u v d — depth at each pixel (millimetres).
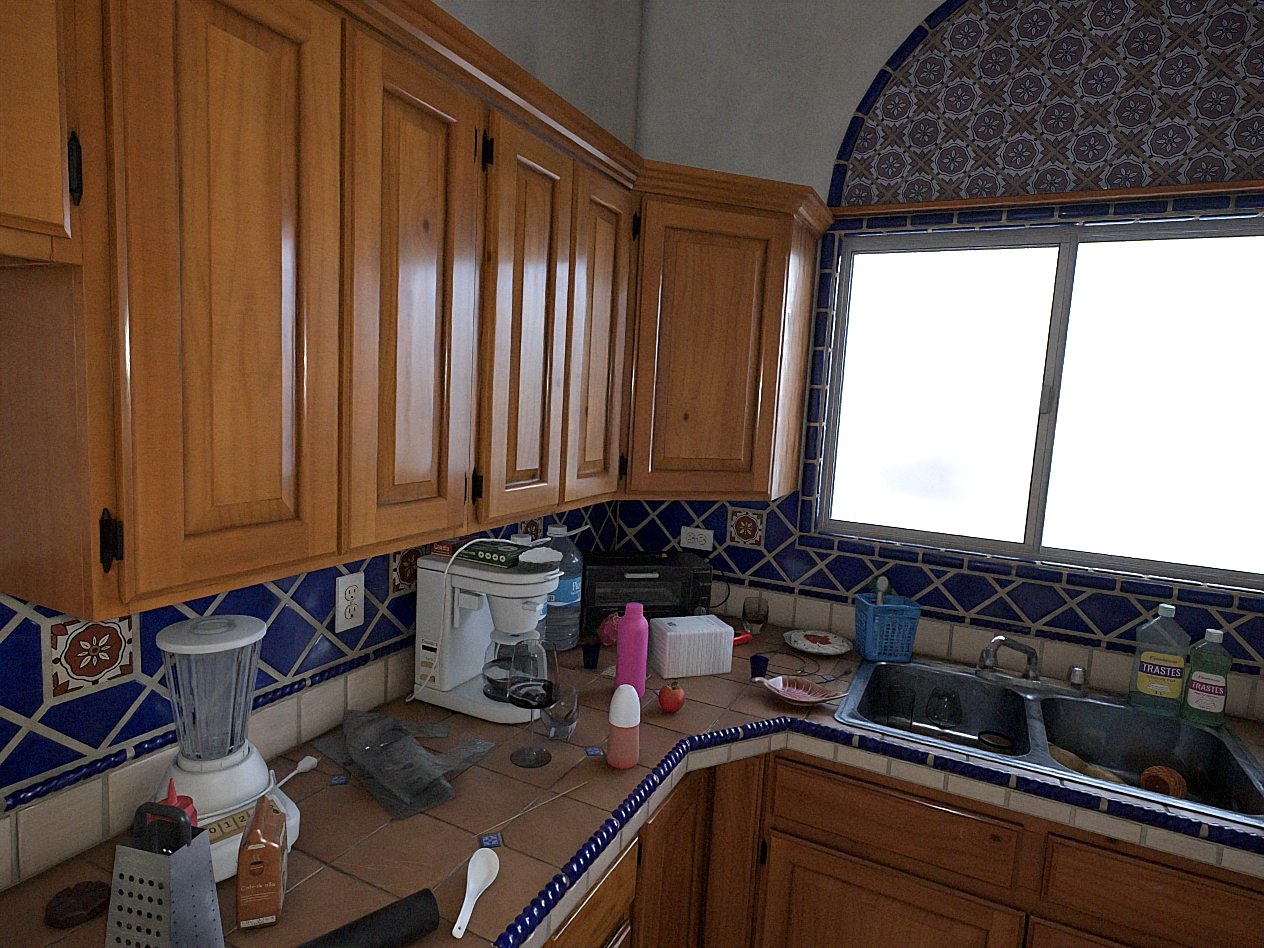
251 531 893
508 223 1290
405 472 1122
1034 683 1874
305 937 921
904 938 1561
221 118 809
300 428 949
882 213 2044
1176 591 1814
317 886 1013
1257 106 1678
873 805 1569
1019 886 1469
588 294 1580
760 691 1771
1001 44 1898
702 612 2140
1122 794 1383
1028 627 1970
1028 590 1965
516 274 1340
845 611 2191
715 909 1761
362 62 972
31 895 970
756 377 1889
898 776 1525
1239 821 1306
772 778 1690
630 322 1772
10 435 808
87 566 758
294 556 952
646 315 1761
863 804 1579
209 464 839
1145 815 1327
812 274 2128
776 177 2195
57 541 781
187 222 795
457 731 1484
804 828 1665
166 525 797
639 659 1672
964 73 1941
